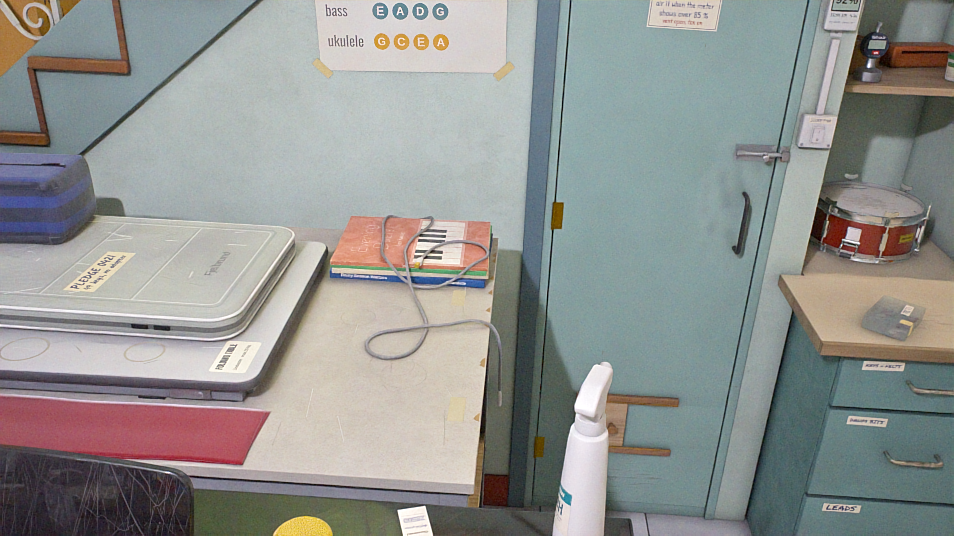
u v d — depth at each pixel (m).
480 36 1.773
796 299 1.849
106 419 1.134
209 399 1.178
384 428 1.139
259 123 1.897
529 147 1.869
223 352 1.227
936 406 1.757
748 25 1.726
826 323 1.751
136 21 1.790
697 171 1.875
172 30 1.793
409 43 1.791
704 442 2.210
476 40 1.778
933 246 2.143
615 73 1.789
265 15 1.787
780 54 1.748
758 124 1.817
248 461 1.067
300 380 1.239
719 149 1.848
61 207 1.420
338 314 1.427
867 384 1.745
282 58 1.826
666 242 1.958
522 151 1.884
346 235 1.638
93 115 1.893
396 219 1.721
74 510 0.837
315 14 1.778
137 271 1.362
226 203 1.993
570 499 0.904
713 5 1.713
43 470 0.833
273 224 2.010
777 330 2.045
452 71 1.811
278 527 0.922
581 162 1.884
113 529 0.838
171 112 1.900
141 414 1.146
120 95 1.867
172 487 0.828
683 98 1.803
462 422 1.156
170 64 1.827
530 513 1.014
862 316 1.784
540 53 1.773
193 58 1.840
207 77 1.857
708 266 1.978
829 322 1.755
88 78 1.854
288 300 1.381
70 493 0.835
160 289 1.306
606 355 2.109
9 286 1.301
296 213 1.992
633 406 2.174
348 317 1.418
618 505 2.334
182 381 1.161
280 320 1.319
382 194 1.955
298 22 1.788
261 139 1.914
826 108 1.794
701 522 2.315
